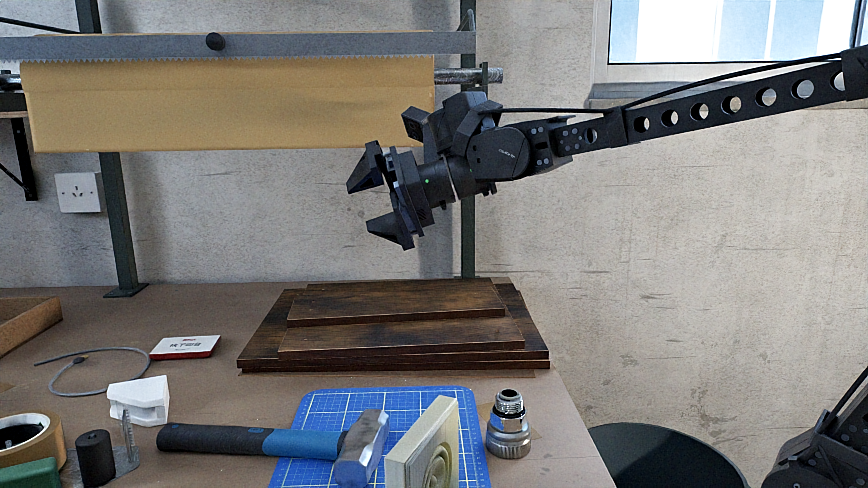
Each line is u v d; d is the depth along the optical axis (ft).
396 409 2.541
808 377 4.756
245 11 3.949
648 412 4.791
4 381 2.869
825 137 4.277
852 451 1.601
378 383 2.794
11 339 3.204
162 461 2.212
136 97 2.784
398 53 2.703
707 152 4.279
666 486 4.433
